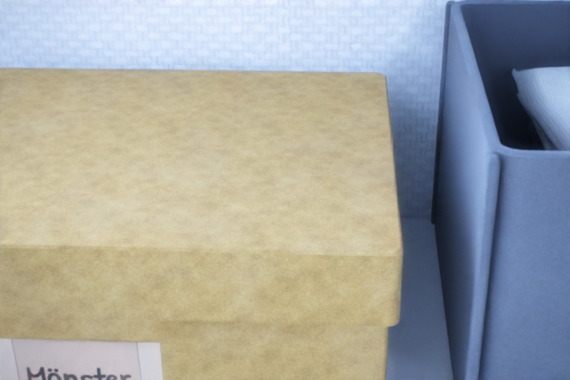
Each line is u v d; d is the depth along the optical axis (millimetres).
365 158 425
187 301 368
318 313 367
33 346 386
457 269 429
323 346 379
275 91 497
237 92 496
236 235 366
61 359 389
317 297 364
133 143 441
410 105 548
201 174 412
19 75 520
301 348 380
